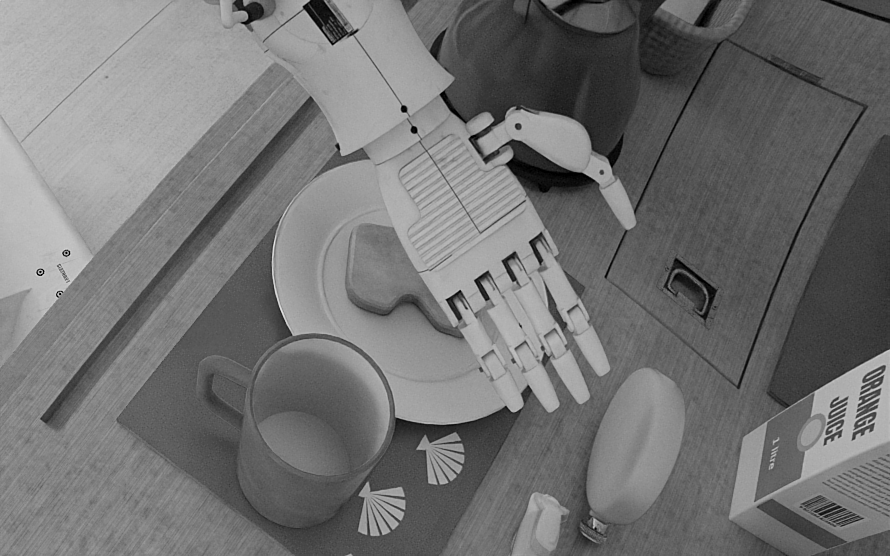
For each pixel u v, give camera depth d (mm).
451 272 448
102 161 1496
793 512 480
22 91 1545
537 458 541
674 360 563
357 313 554
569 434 546
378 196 577
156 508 529
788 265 591
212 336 555
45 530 525
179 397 543
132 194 1476
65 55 1572
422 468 532
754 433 531
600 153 566
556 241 587
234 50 1578
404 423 540
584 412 550
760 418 553
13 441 540
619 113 534
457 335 546
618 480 471
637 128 624
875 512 439
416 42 379
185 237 580
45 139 1511
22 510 529
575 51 501
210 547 523
